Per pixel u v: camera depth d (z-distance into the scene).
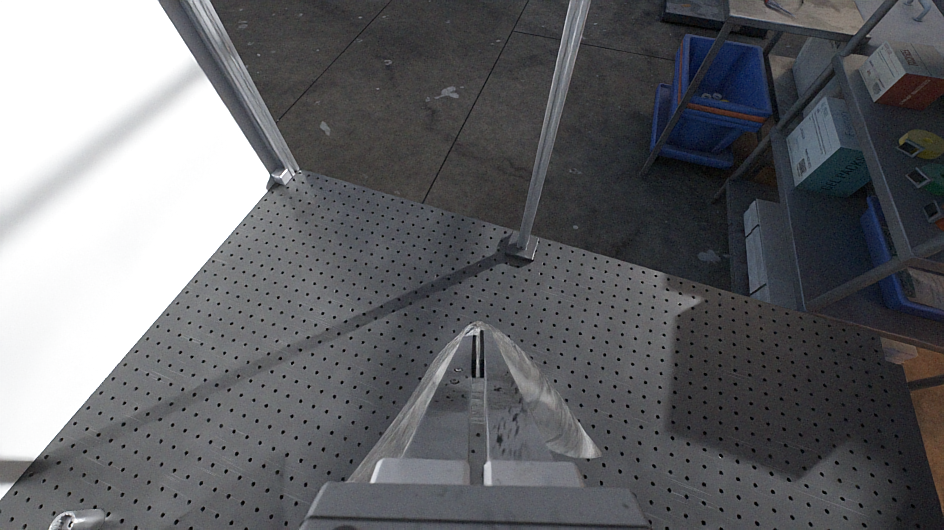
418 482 0.082
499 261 0.754
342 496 0.067
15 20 0.411
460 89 2.527
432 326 0.678
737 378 0.635
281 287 0.716
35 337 0.513
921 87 1.099
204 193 0.695
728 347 0.664
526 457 0.093
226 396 0.609
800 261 1.227
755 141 2.286
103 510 0.525
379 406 0.603
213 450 0.567
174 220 0.655
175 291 0.698
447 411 0.113
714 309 0.704
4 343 0.483
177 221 0.661
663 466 0.563
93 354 0.592
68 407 0.579
